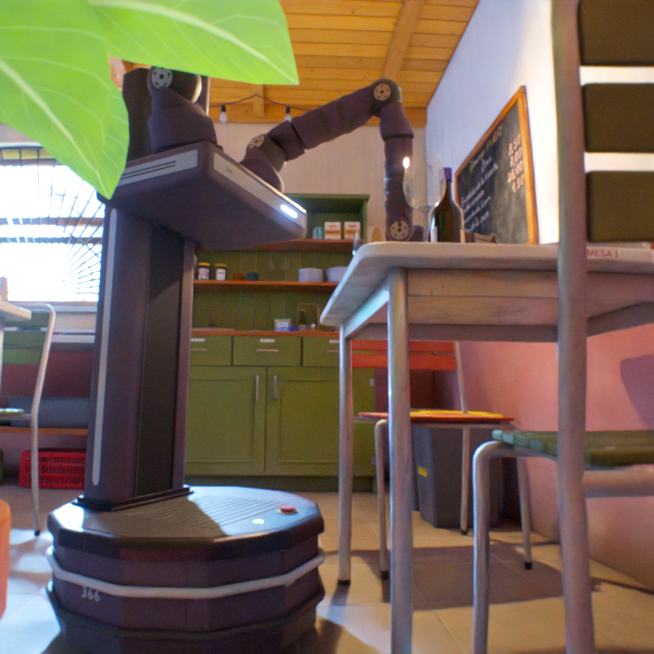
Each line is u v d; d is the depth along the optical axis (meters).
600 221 0.411
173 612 0.892
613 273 0.925
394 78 3.194
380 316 1.431
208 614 0.895
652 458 0.439
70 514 1.077
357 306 1.283
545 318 1.439
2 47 0.428
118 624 0.886
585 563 0.397
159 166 1.083
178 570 0.904
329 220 3.577
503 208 2.348
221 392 2.923
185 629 0.888
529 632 1.089
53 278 6.130
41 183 6.603
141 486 1.209
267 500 1.274
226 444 2.879
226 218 1.262
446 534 1.997
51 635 1.038
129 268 1.233
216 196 1.127
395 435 0.851
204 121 1.120
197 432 2.884
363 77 3.352
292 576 0.982
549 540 1.875
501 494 2.352
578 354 0.413
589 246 0.916
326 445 2.896
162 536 0.924
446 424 1.615
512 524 2.153
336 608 1.261
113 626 0.890
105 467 1.158
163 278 1.321
